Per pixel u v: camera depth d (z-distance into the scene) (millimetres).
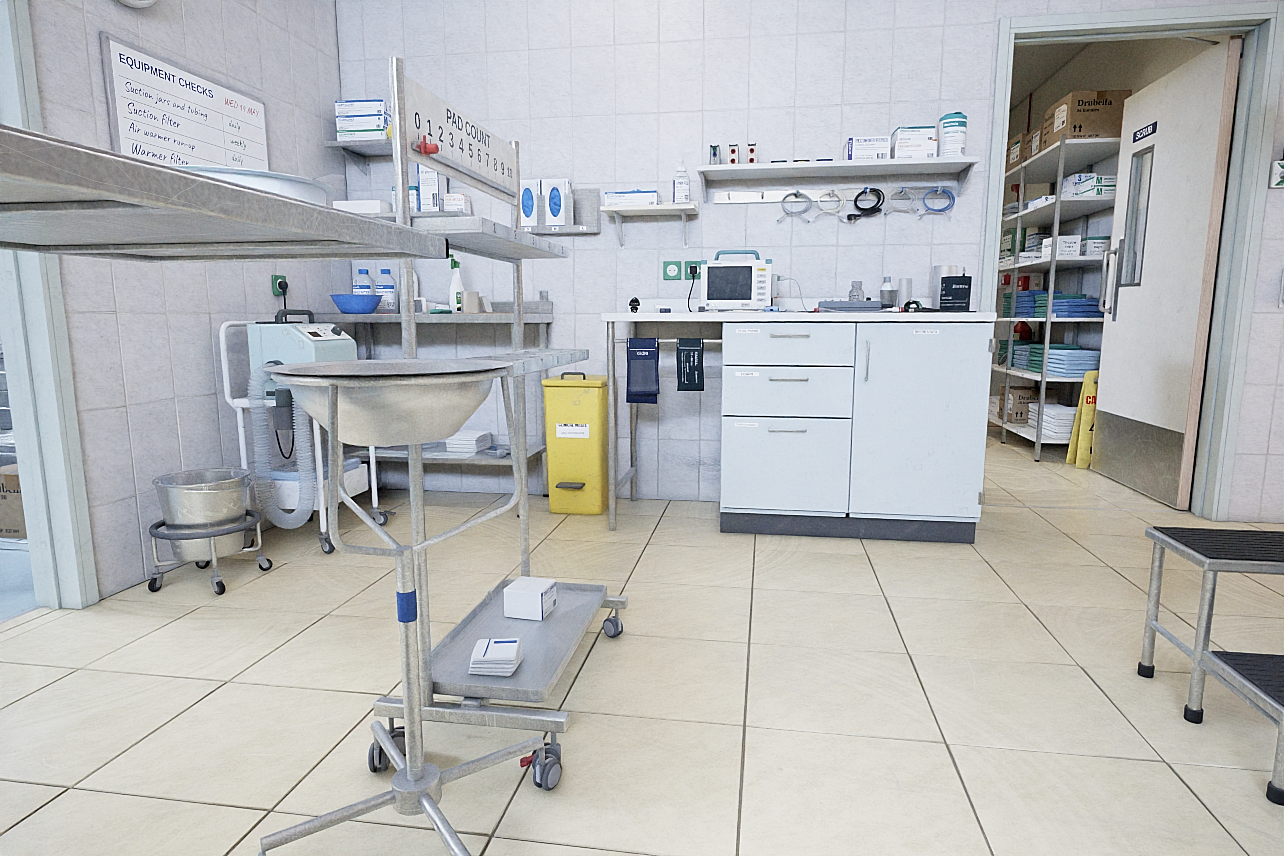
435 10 3445
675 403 3544
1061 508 3451
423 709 1464
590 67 3373
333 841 1260
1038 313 4945
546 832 1282
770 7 3215
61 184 374
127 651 1979
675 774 1444
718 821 1310
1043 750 1525
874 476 2872
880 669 1874
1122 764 1475
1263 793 1385
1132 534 3037
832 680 1818
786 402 2883
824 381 2848
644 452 3605
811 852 1234
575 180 3461
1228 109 3132
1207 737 1570
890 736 1575
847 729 1602
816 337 2828
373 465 3127
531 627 1807
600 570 2610
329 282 3520
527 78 3425
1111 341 4094
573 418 3276
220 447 2840
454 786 1408
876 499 2884
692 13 3269
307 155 3330
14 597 2362
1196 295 3292
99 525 2330
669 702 1715
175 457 2624
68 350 2199
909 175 3227
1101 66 4787
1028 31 3060
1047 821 1309
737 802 1361
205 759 1495
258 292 3031
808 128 3264
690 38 3286
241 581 2504
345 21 3521
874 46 3172
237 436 2930
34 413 2174
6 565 2667
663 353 3517
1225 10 2940
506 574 2575
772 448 2919
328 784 1415
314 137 3377
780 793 1387
